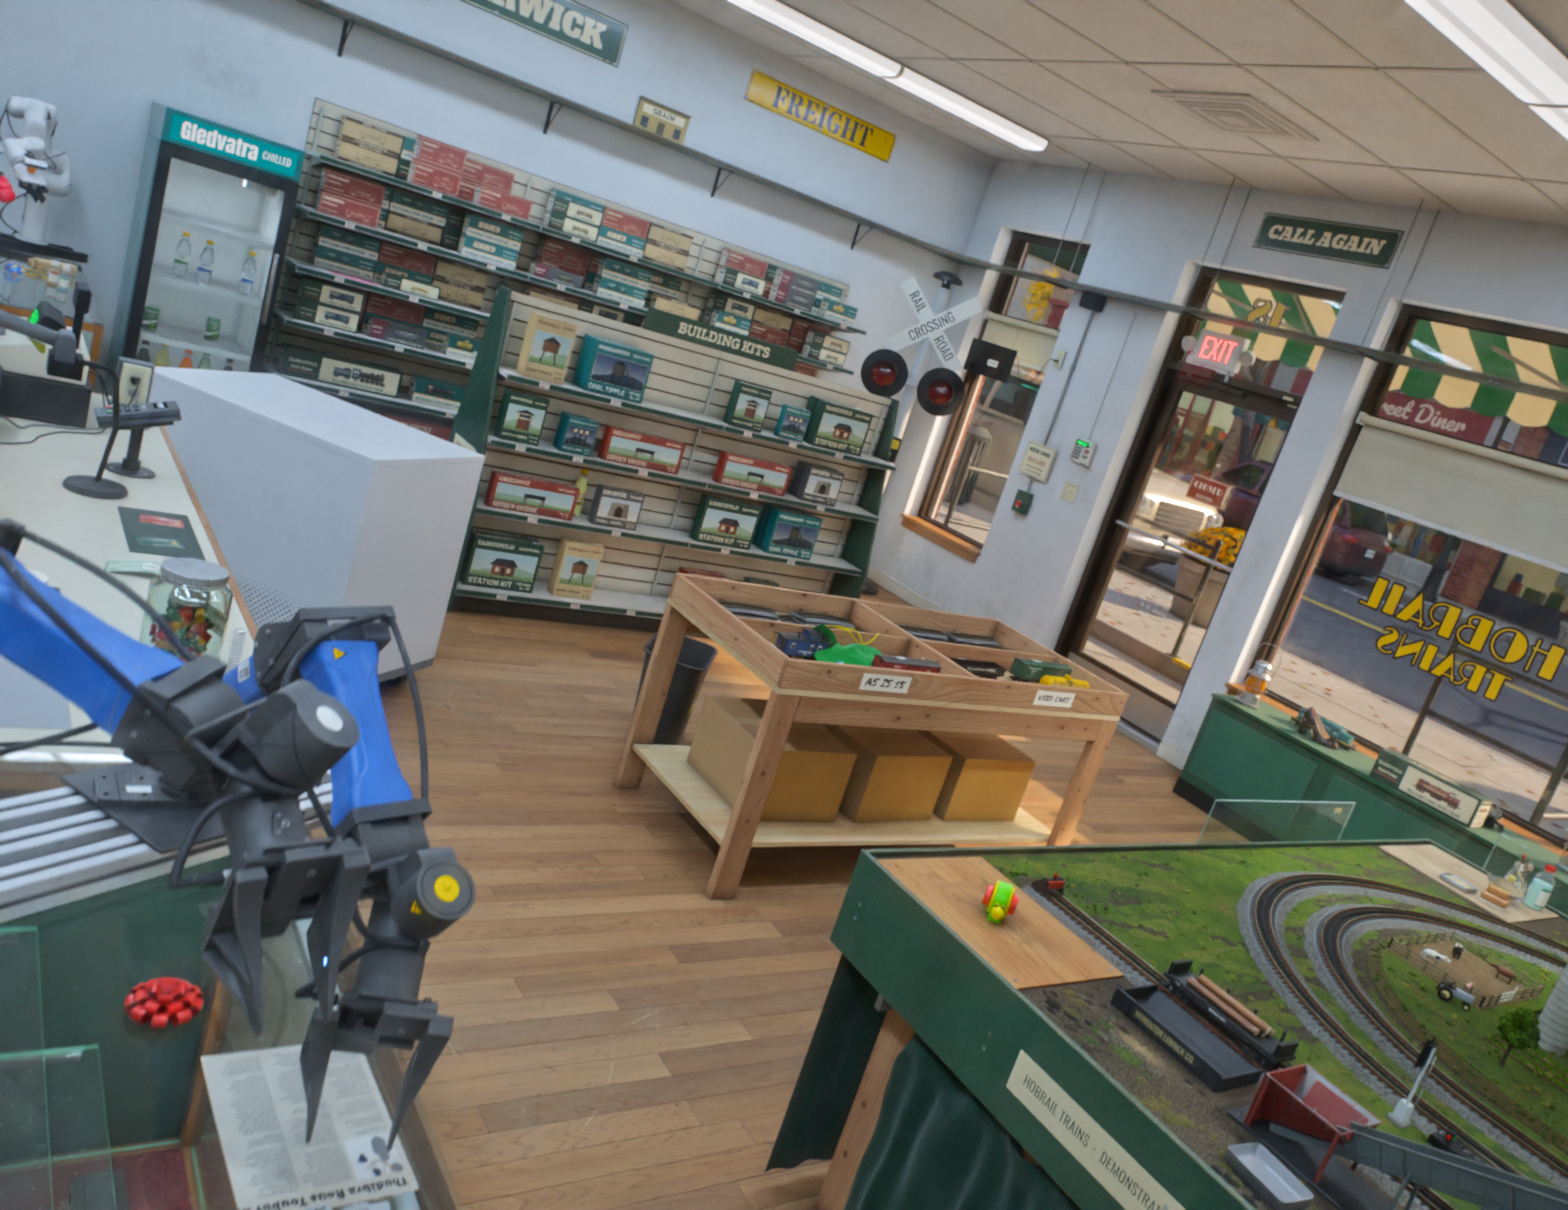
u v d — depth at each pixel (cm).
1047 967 216.6
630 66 692.4
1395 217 613.5
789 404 632.7
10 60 540.5
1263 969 246.5
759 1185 256.7
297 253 632.4
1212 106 535.5
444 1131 243.0
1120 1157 182.8
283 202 567.9
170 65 573.5
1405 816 533.5
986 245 854.1
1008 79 616.1
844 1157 250.2
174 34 569.9
